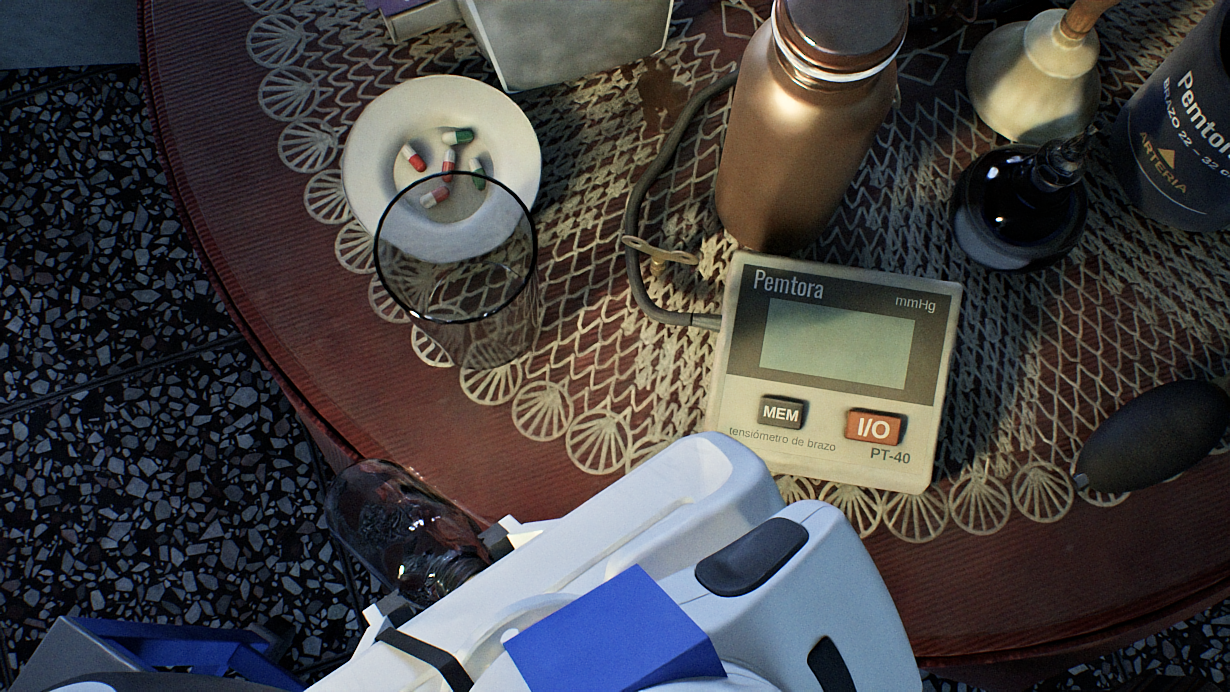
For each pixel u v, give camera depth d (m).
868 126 0.558
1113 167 0.726
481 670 0.341
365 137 0.714
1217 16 0.607
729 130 0.624
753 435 0.659
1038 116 0.719
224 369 1.458
